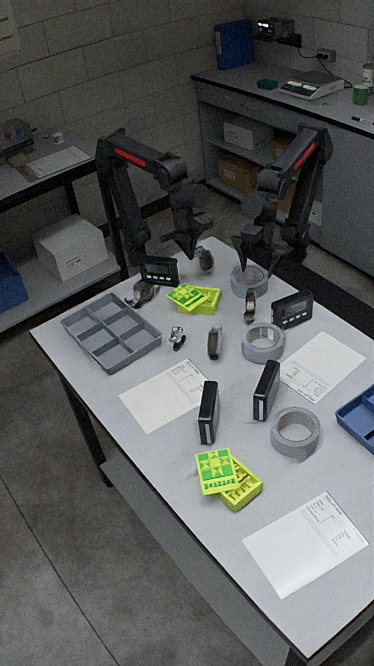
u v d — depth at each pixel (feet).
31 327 9.515
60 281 9.436
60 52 8.631
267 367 4.028
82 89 9.291
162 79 10.169
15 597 5.882
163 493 3.678
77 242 9.221
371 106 8.350
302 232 5.131
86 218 10.888
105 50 9.111
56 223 9.802
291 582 3.097
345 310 8.941
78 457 7.355
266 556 3.247
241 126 10.650
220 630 5.417
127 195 5.154
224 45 10.071
